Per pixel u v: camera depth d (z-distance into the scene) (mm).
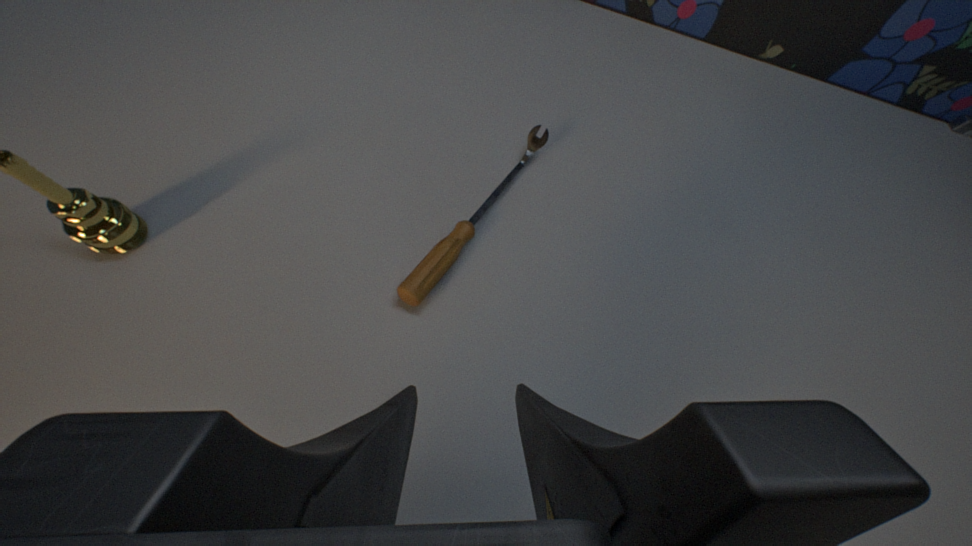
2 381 190
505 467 216
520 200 306
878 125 466
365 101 323
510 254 281
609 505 59
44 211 231
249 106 297
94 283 218
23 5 300
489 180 309
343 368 223
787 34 450
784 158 399
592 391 245
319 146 292
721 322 289
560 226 301
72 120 263
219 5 342
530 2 443
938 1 393
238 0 350
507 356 245
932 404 292
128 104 277
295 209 264
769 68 479
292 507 50
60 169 245
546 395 239
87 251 226
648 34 460
